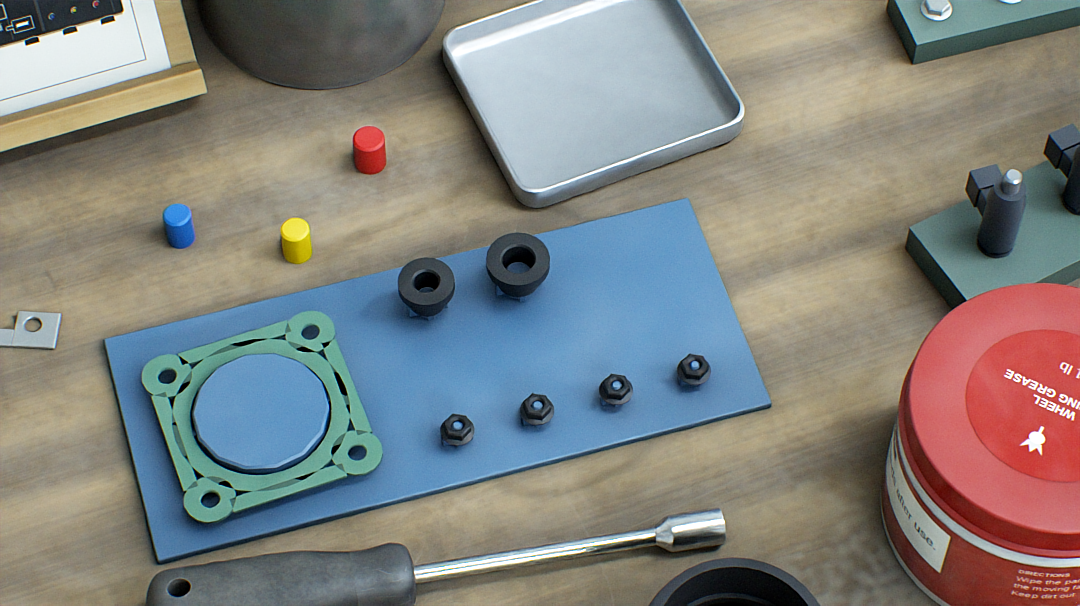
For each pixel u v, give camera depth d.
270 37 1.125
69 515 1.031
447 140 1.137
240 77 1.156
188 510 1.018
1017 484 0.943
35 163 1.128
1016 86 1.156
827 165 1.130
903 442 0.970
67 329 1.080
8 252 1.102
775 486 1.040
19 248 1.103
